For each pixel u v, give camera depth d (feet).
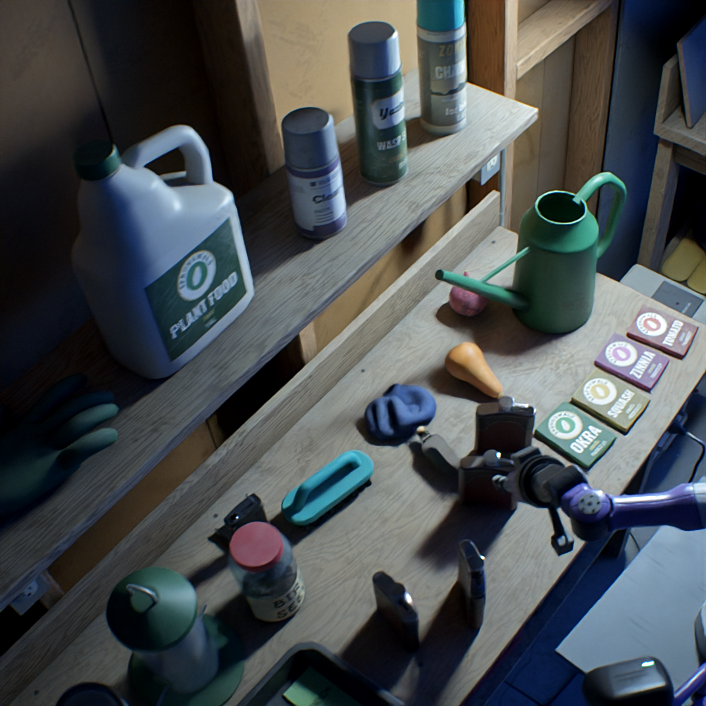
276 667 4.208
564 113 7.121
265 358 3.477
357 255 3.753
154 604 3.748
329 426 5.249
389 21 4.778
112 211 2.882
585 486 3.460
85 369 3.481
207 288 3.318
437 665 4.285
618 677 2.856
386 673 4.281
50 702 4.282
